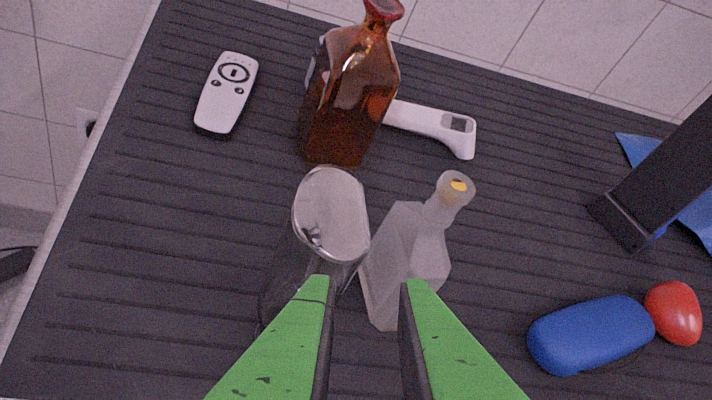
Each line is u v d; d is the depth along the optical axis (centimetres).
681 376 57.4
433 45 94.8
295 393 6.8
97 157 50.5
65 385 37.6
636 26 92.6
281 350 7.8
